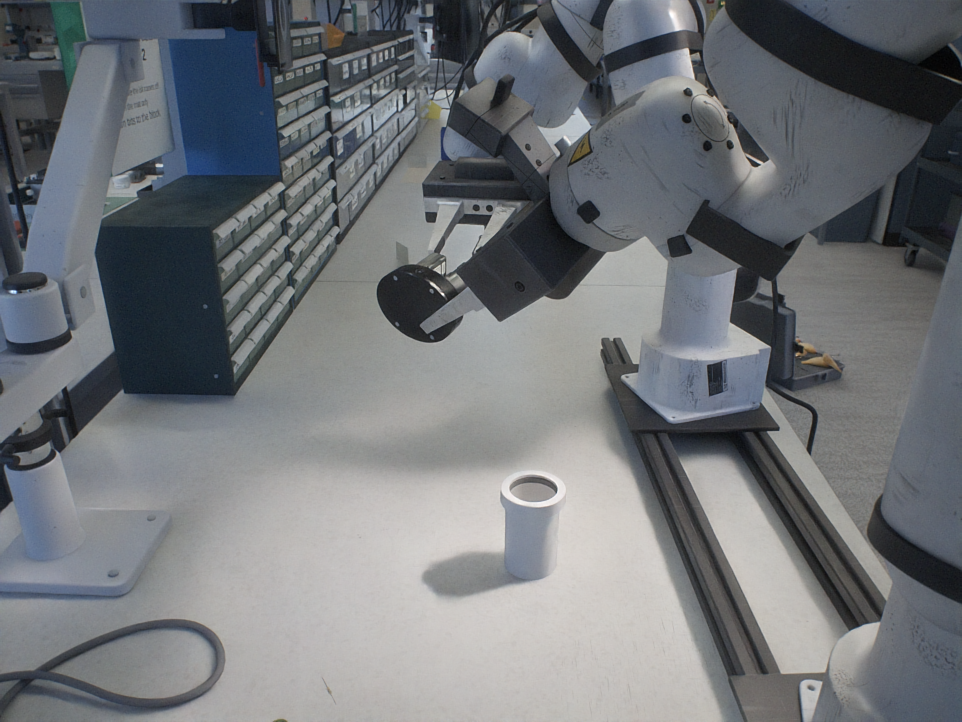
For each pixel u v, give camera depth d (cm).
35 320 67.3
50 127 706.9
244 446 92.3
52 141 740.8
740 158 44.6
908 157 38.5
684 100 42.8
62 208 73.7
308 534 77.1
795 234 42.4
